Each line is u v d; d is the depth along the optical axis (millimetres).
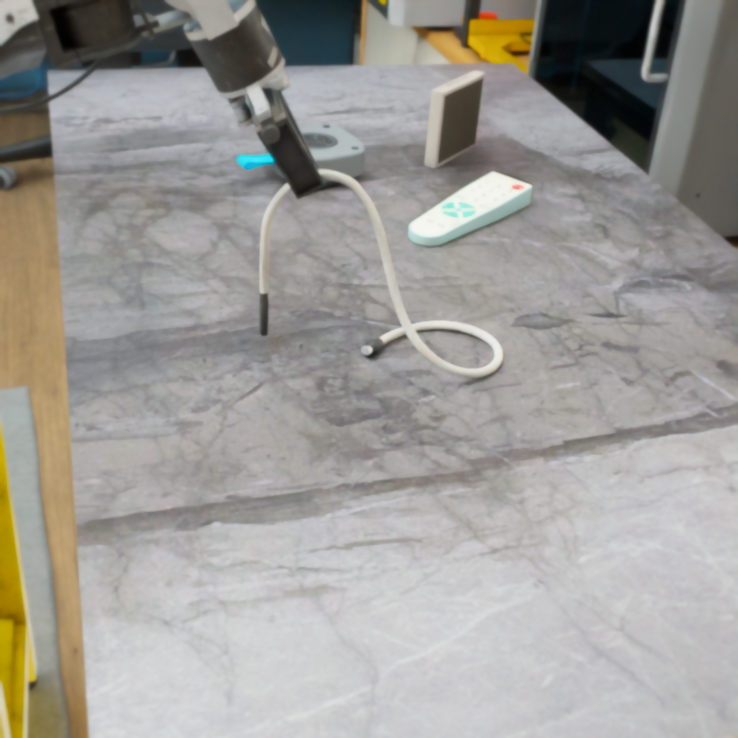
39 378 2213
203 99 1498
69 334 956
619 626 699
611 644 685
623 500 809
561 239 1189
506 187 1245
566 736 622
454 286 1080
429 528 768
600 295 1084
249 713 622
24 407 2117
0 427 1312
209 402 882
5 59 700
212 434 845
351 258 1117
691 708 646
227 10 761
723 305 1082
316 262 1104
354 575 723
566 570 740
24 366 2247
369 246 1143
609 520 788
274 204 881
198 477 799
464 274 1103
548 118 1524
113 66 2686
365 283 1073
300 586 711
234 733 609
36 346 2315
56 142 1331
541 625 695
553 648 679
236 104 812
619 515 794
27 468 1959
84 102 1457
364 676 650
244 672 647
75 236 1119
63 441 2041
